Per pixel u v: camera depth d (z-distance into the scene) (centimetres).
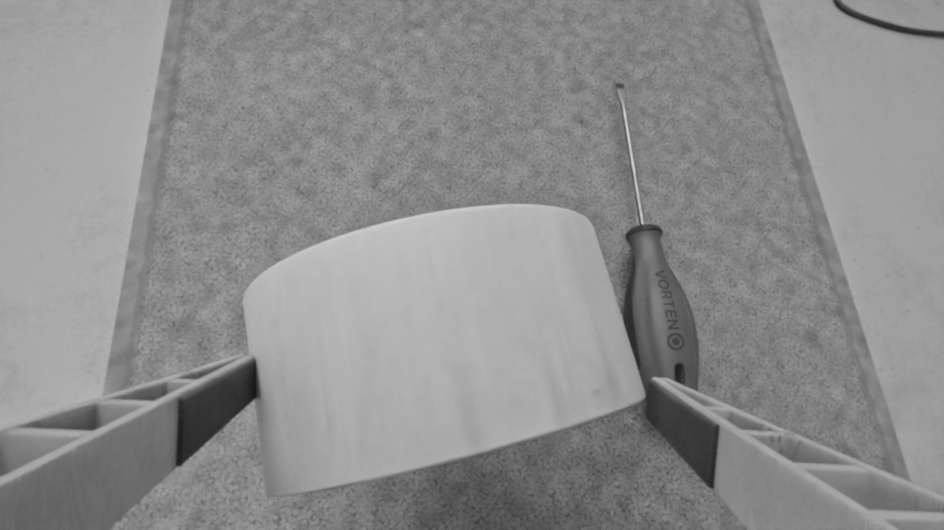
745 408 26.3
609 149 30.8
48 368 24.1
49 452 6.8
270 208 27.4
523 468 24.3
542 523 23.6
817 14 36.8
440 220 10.7
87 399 23.8
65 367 24.2
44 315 24.9
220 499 22.6
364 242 10.6
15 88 28.8
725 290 28.4
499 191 29.1
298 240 27.0
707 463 9.6
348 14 32.3
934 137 34.1
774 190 30.9
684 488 24.7
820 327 28.2
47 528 6.1
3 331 24.5
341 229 27.4
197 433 9.4
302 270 11.0
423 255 10.5
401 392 9.8
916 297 29.9
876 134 33.7
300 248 26.8
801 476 7.2
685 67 33.5
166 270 25.8
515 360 10.2
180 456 8.9
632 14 34.6
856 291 29.6
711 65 33.7
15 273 25.4
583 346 11.1
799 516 7.2
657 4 35.1
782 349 27.5
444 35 32.4
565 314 11.1
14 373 23.9
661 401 11.8
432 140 29.8
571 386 10.5
